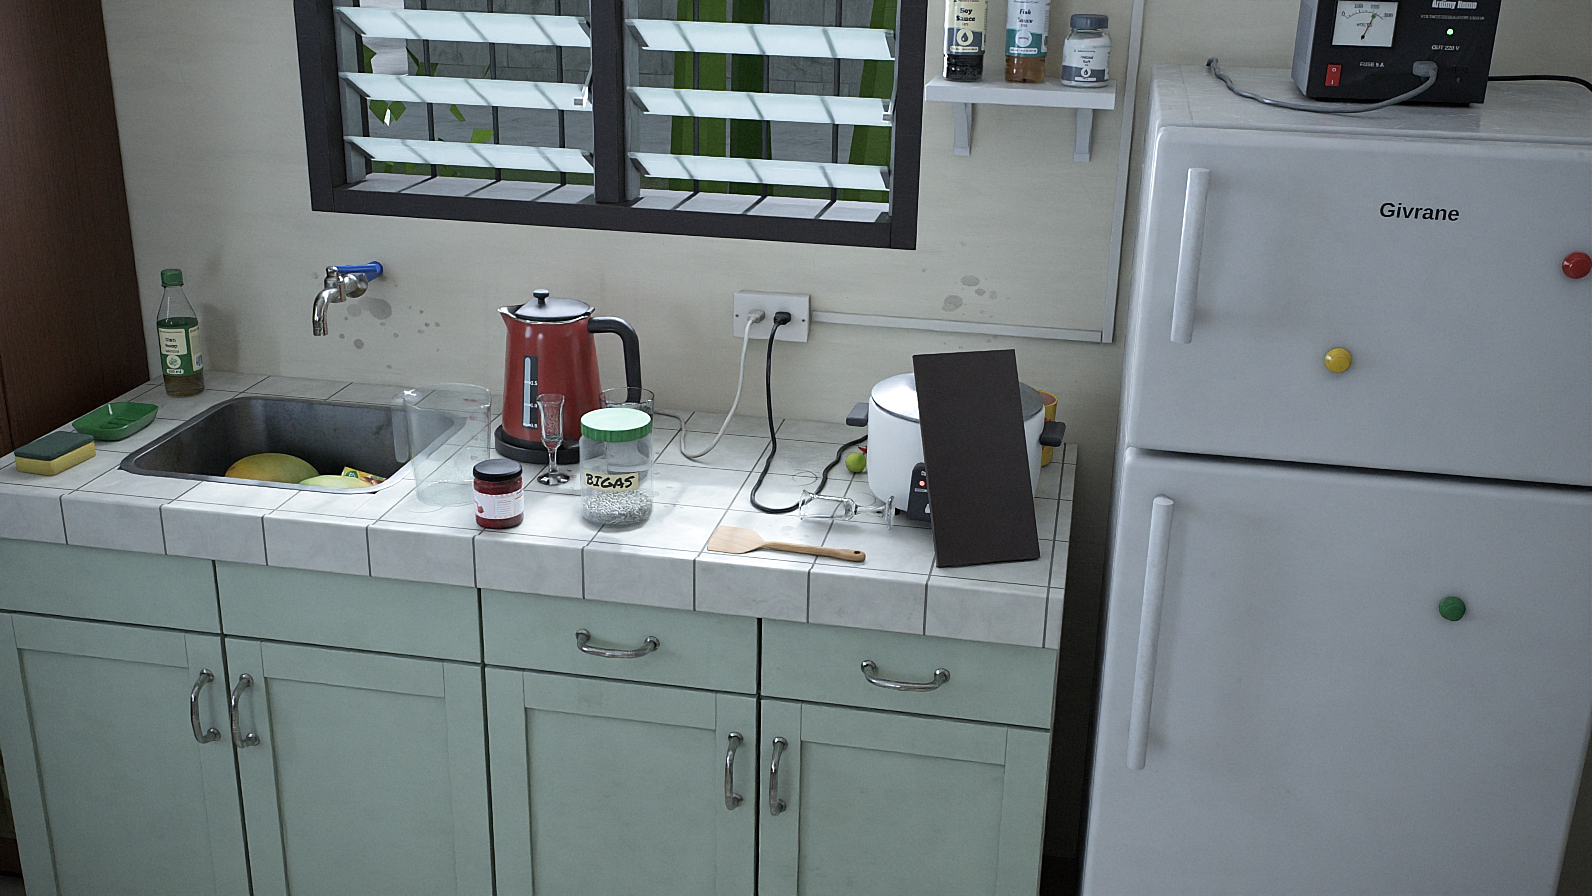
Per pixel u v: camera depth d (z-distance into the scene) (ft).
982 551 6.740
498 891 7.577
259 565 7.216
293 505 7.207
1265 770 6.301
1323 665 6.106
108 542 7.253
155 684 7.589
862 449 7.941
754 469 7.749
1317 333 5.687
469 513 7.161
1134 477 5.999
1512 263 5.480
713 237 8.215
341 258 8.664
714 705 7.002
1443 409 5.692
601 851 7.416
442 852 7.597
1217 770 6.341
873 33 7.812
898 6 7.810
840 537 6.991
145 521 7.176
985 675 6.695
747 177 8.405
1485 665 5.981
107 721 7.720
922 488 6.965
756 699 6.956
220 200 8.688
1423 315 5.596
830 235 8.092
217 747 7.612
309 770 7.585
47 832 8.003
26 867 8.103
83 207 8.416
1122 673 6.280
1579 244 5.419
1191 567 6.075
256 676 7.428
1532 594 5.856
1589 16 7.090
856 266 8.120
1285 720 6.213
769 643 6.844
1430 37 6.078
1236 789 6.353
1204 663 6.198
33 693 7.750
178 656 7.476
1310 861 6.397
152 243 8.857
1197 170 5.400
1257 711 6.223
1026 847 6.937
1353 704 6.136
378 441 8.504
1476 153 5.388
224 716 7.542
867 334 8.231
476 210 8.419
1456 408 5.682
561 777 7.319
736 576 6.692
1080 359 8.057
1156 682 6.264
